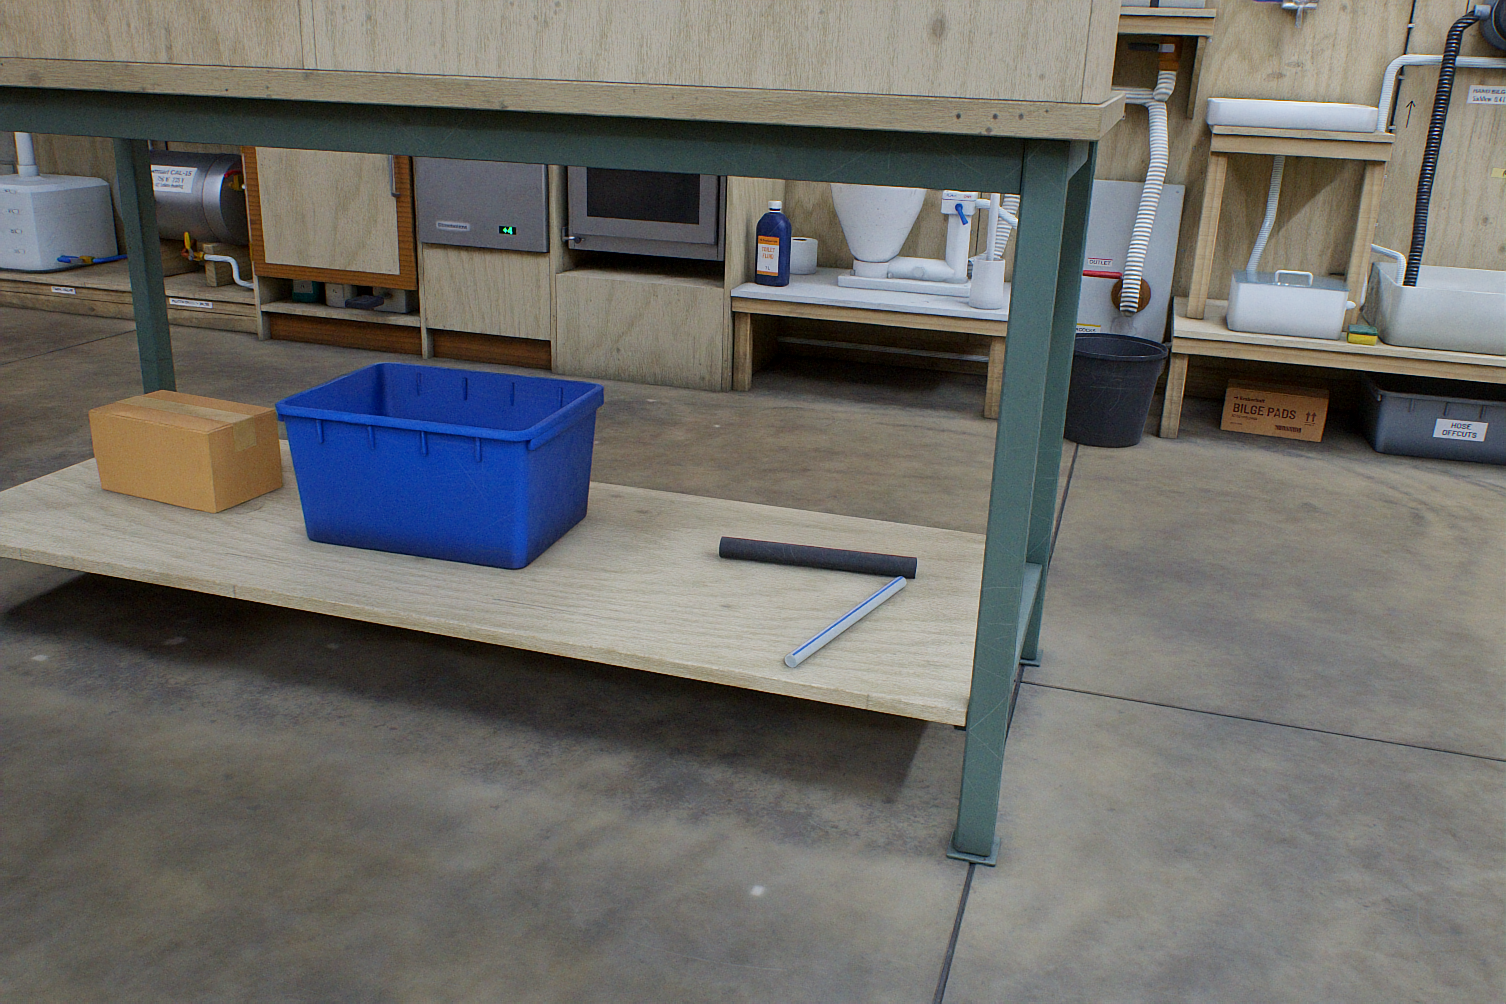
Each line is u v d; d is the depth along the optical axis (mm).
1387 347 3190
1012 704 1998
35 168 4586
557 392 2107
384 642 2119
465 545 1913
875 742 1866
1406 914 1523
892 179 1384
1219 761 1847
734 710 1942
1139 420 3329
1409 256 3452
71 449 3029
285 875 1522
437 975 1368
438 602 1791
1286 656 2185
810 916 1484
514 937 1431
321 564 1905
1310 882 1578
